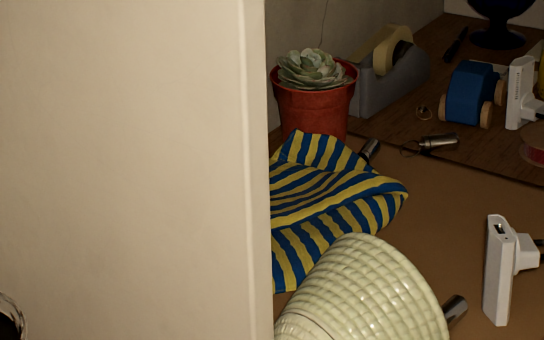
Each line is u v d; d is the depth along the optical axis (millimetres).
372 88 1005
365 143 923
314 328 535
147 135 504
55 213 591
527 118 956
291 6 991
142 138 508
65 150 560
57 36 528
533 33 1240
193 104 472
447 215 820
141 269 549
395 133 979
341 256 569
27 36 547
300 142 897
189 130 481
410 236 791
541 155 893
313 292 557
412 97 1064
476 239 782
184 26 458
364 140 967
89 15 503
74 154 556
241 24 433
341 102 918
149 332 566
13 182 612
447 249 770
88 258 583
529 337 660
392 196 812
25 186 604
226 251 493
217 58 450
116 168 533
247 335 505
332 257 575
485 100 985
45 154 576
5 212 632
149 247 537
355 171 827
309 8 1023
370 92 1003
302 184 857
